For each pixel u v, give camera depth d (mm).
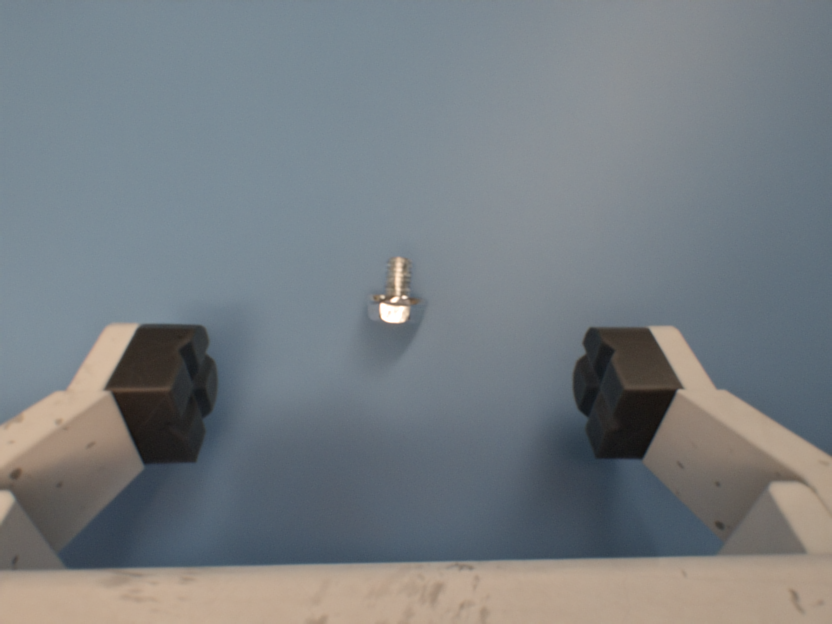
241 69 146
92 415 76
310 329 117
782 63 158
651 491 107
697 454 83
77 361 112
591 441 96
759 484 76
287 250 124
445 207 132
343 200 131
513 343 118
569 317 122
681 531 105
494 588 50
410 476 106
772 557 55
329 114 141
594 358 95
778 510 67
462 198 133
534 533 103
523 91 148
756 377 118
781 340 122
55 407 75
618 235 131
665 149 143
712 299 125
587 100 148
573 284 125
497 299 122
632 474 109
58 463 74
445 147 139
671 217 134
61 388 109
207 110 139
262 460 106
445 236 128
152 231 125
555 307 122
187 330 89
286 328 117
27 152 131
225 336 115
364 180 133
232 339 115
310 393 112
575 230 131
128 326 89
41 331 114
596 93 149
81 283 118
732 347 121
